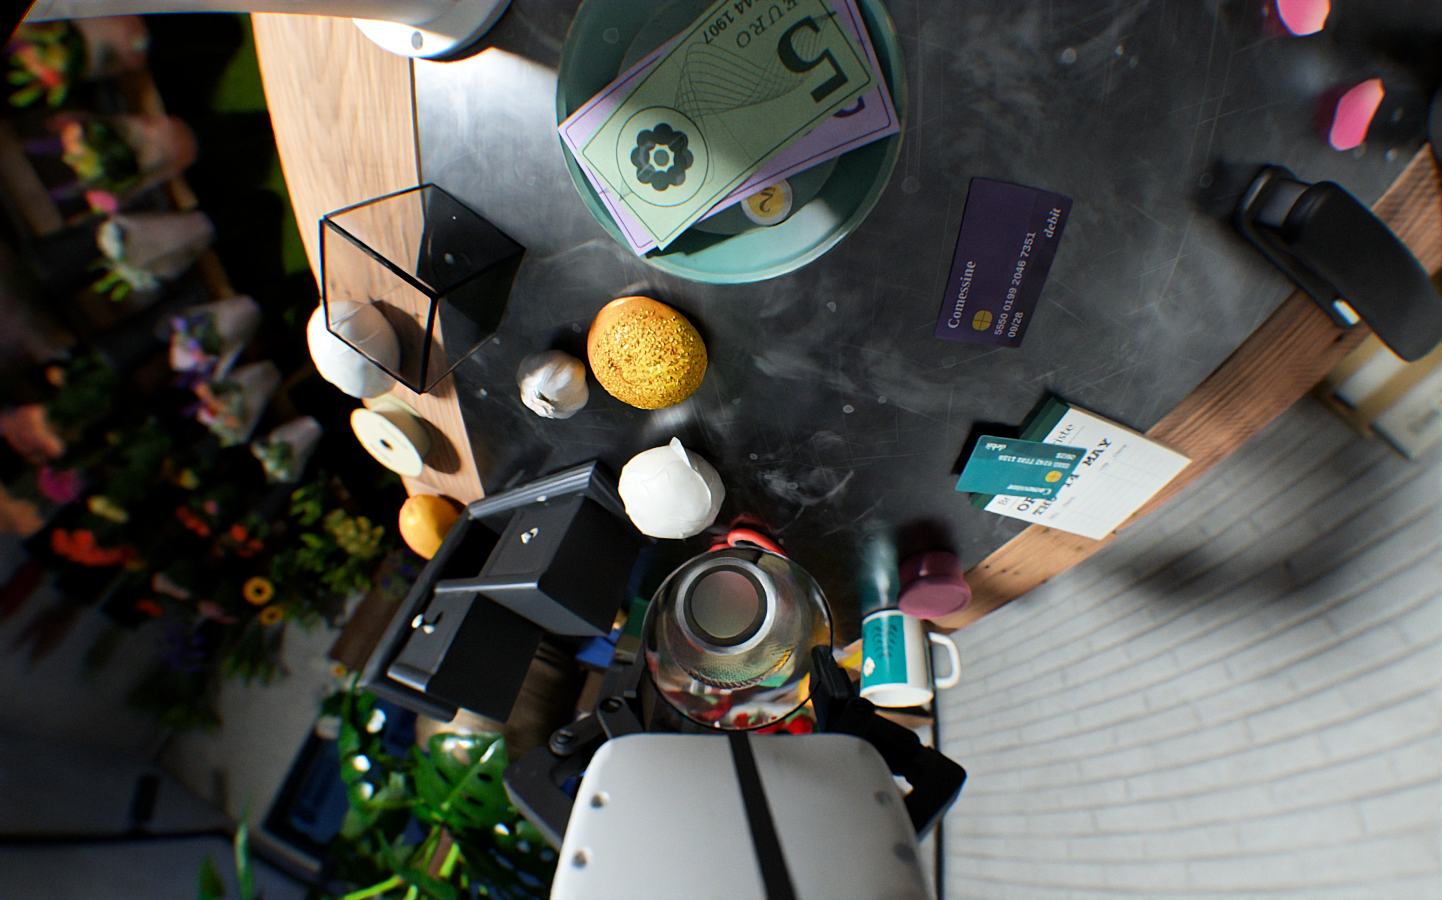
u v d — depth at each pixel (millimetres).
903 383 229
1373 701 246
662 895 66
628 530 364
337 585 1750
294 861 1157
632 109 127
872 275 186
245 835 323
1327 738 291
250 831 1134
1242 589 519
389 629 303
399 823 639
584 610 304
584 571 313
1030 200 140
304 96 122
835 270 188
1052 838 691
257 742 1423
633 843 79
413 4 84
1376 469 314
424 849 433
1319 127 66
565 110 131
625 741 116
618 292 214
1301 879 230
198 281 762
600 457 324
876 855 77
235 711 1446
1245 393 169
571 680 749
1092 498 254
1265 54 60
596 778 99
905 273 182
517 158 160
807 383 242
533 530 335
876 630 429
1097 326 174
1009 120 120
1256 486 536
